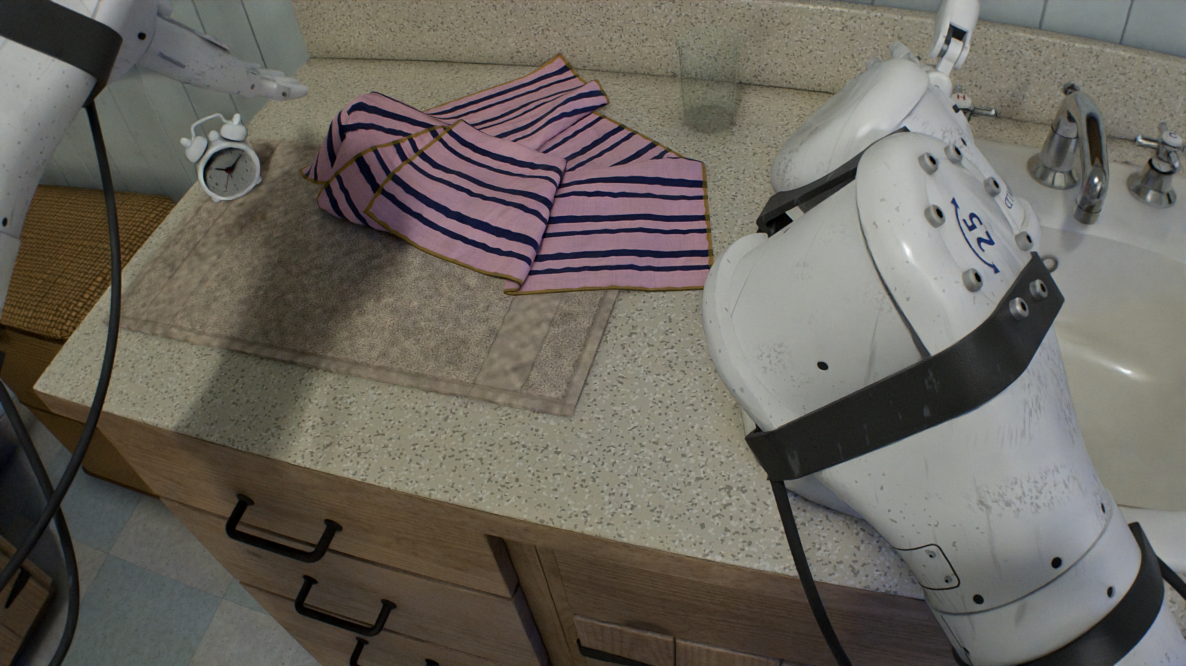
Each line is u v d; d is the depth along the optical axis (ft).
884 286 0.800
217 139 2.530
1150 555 0.882
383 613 2.679
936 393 0.782
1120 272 2.238
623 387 2.035
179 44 1.479
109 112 3.986
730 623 2.040
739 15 2.653
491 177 2.528
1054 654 0.817
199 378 2.178
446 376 2.088
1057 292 0.875
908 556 0.928
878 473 0.885
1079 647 0.807
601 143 2.682
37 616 4.634
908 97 0.956
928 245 0.758
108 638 4.571
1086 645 0.805
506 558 2.230
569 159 2.624
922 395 0.794
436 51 3.103
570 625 2.555
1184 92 2.309
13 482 5.407
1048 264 2.318
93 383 2.204
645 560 1.805
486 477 1.901
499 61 3.064
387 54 3.174
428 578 2.427
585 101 2.756
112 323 1.150
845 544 1.710
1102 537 0.826
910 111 0.966
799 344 0.896
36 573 4.354
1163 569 0.923
